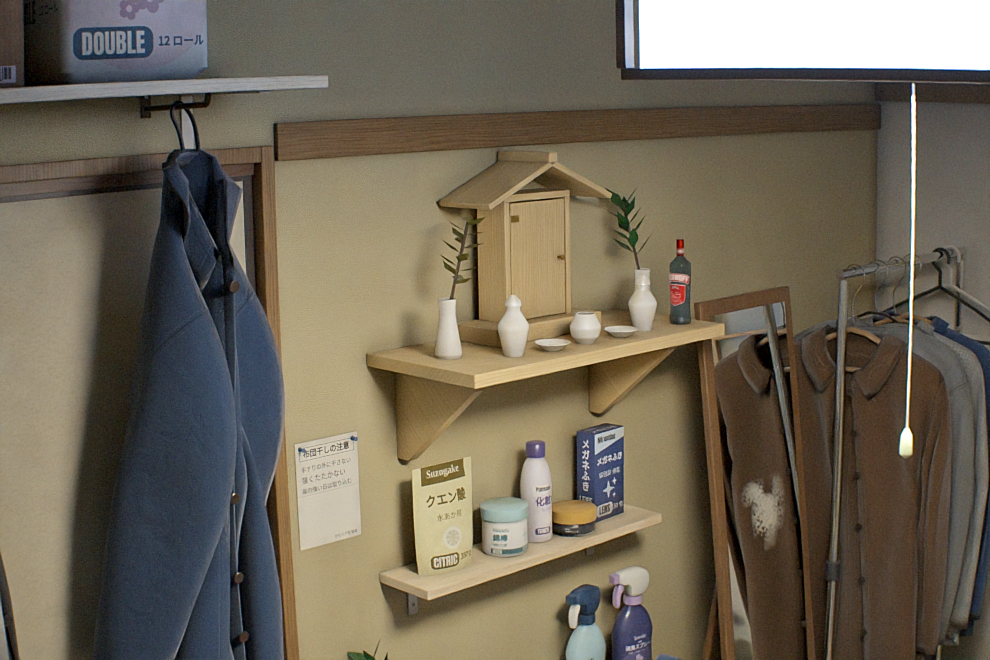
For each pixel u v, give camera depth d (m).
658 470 2.954
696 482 3.049
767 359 2.874
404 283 2.429
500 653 2.686
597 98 2.712
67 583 2.052
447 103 2.453
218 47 2.123
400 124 2.371
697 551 3.079
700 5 1.344
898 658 2.887
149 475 1.966
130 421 2.010
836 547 2.969
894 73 1.181
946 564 2.853
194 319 1.943
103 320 2.058
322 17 2.251
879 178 3.430
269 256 2.221
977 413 2.919
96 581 2.087
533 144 2.591
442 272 2.486
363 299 2.372
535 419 2.684
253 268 2.234
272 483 2.280
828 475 3.048
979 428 2.898
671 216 2.898
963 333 3.309
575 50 2.657
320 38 2.253
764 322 2.869
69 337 2.021
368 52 2.323
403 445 2.440
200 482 1.955
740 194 3.052
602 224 2.757
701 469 3.056
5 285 1.939
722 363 2.773
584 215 2.719
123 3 1.752
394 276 2.413
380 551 2.452
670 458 2.977
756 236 3.107
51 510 2.024
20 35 1.661
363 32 2.311
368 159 2.348
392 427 2.443
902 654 2.879
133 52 1.770
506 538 2.519
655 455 2.942
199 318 1.944
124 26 1.757
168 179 1.905
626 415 2.864
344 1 2.277
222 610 2.027
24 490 1.989
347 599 2.411
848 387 2.983
